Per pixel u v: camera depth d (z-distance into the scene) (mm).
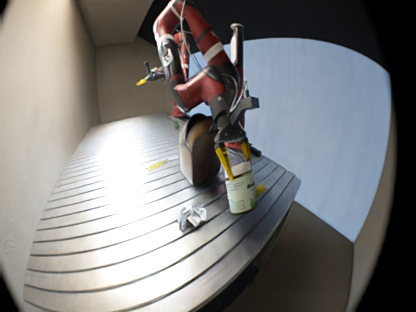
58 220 312
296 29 1039
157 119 1593
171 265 291
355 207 548
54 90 678
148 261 288
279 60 1503
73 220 340
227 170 353
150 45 3596
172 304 202
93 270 235
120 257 283
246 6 1279
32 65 313
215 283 240
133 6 1551
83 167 655
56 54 640
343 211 752
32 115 373
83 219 358
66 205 391
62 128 850
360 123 504
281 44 1396
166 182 581
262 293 727
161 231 372
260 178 574
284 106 1599
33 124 386
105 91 3237
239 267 265
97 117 2981
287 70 1429
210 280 248
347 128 722
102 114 3346
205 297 215
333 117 914
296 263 821
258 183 548
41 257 160
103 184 544
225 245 326
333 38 610
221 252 309
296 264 812
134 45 3336
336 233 779
